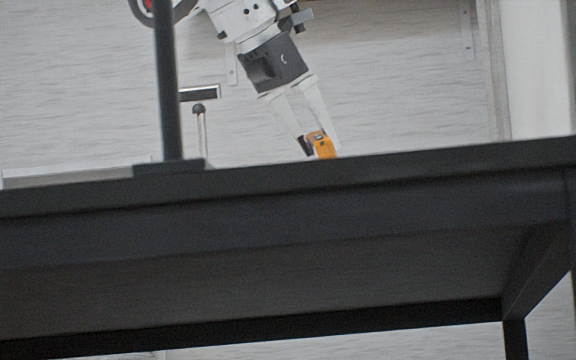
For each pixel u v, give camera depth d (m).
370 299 2.815
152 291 2.232
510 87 3.031
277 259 1.902
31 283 1.953
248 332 3.146
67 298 2.233
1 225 1.330
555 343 3.789
